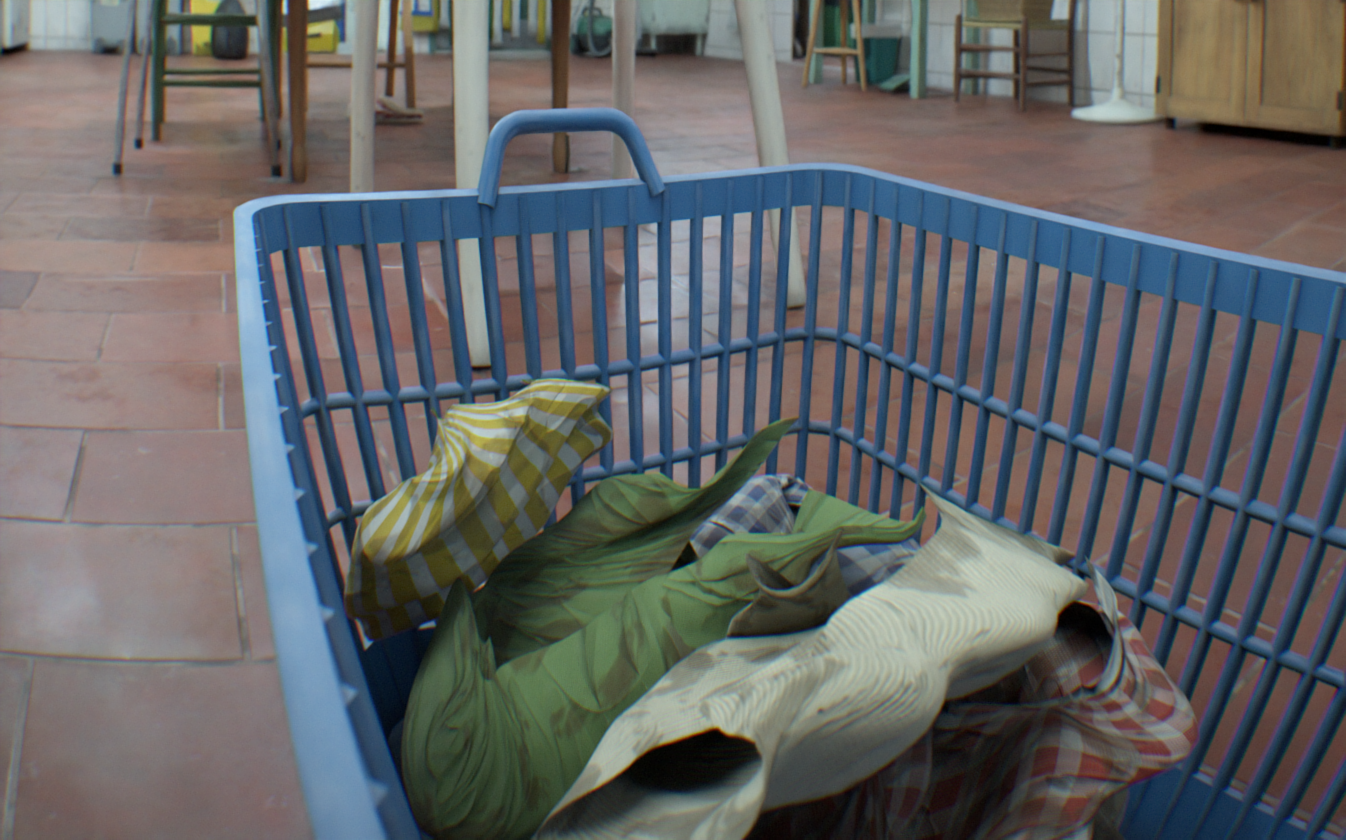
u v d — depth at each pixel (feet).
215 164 6.361
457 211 1.609
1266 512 1.032
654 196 1.817
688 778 0.778
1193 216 5.549
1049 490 2.367
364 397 1.473
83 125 7.258
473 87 3.411
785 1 20.014
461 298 1.597
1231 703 1.329
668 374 1.779
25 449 1.938
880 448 1.778
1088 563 0.956
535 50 20.705
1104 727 0.735
